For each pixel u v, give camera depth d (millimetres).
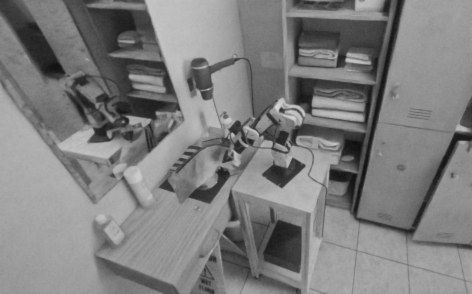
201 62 1227
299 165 1239
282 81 1930
